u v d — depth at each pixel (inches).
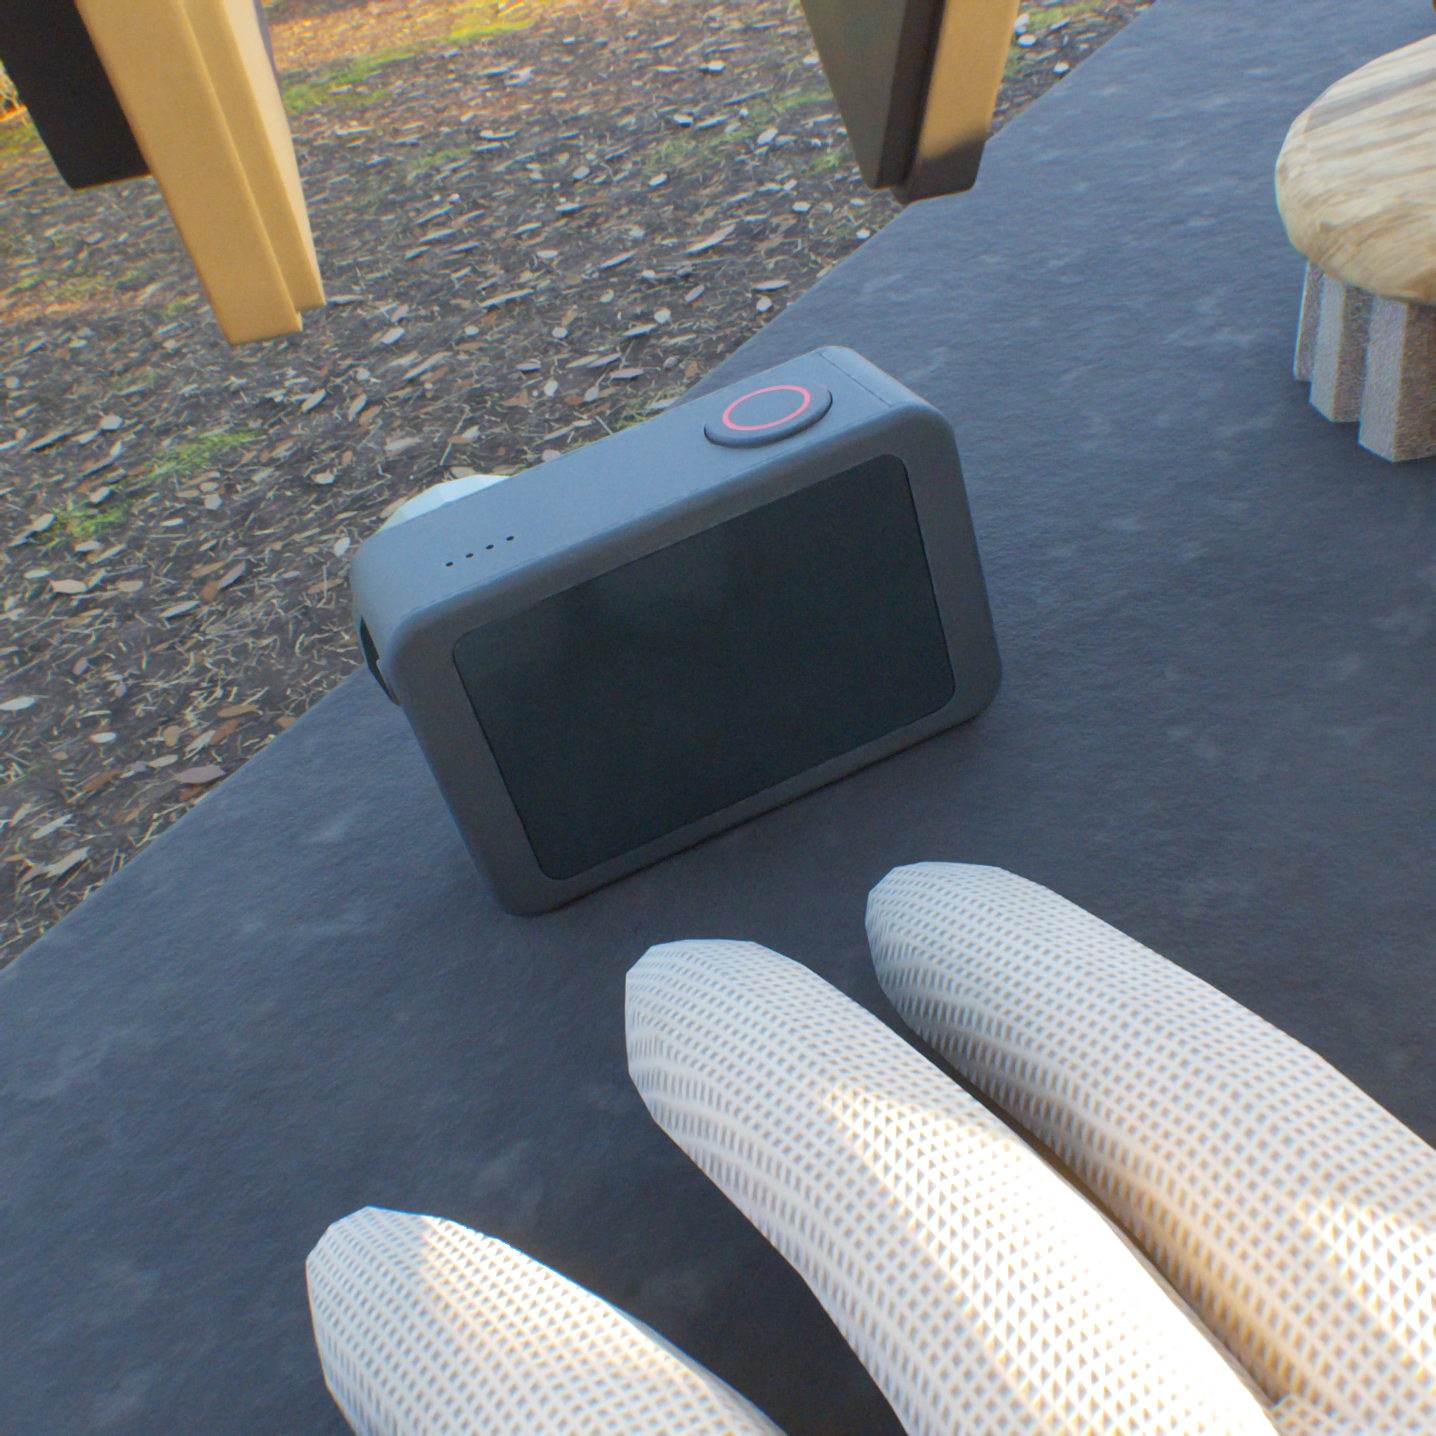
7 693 58.05
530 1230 6.77
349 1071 7.81
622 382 65.16
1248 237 12.42
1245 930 7.02
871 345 12.65
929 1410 4.92
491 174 93.36
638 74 102.45
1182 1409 4.63
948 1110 5.45
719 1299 6.27
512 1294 5.53
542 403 65.61
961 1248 5.03
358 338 77.44
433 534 7.93
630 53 107.30
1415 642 8.21
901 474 7.81
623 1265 6.51
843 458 7.66
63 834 49.62
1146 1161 5.26
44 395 83.44
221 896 9.20
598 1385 5.16
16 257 108.17
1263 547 9.19
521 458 62.04
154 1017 8.51
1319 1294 4.78
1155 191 13.59
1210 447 10.18
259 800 9.87
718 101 92.99
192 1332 6.81
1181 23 16.93
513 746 7.79
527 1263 5.68
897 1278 5.08
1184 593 9.05
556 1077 7.42
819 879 8.00
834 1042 5.73
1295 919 7.00
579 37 114.87
